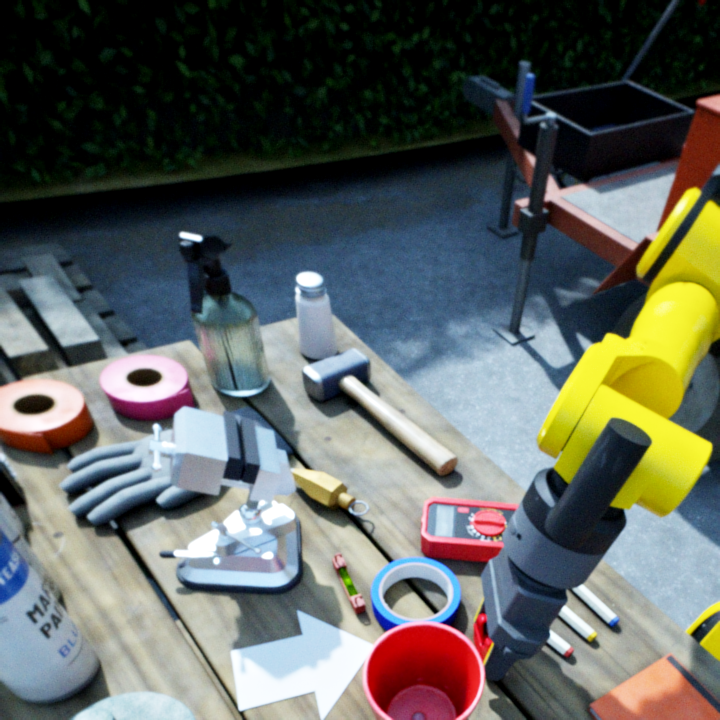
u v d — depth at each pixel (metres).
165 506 0.715
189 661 0.610
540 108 2.434
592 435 0.449
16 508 0.702
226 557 0.651
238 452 0.570
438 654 0.577
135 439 0.790
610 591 0.725
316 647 0.632
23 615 0.485
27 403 0.777
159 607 0.644
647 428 0.447
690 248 0.565
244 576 0.661
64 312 1.772
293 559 0.685
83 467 0.730
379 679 0.557
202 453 0.555
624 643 0.681
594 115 2.732
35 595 0.491
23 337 1.683
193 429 0.573
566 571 0.509
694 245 0.564
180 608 0.646
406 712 0.591
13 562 0.465
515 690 0.629
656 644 0.685
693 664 0.674
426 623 0.552
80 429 0.772
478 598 0.697
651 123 2.471
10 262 2.200
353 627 0.654
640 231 2.207
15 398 0.764
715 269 0.568
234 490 0.757
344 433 0.847
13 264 2.195
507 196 3.012
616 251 2.173
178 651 0.615
